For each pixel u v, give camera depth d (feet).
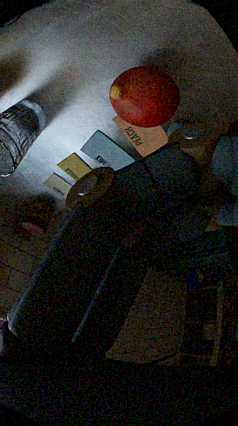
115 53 0.423
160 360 2.973
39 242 1.993
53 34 0.335
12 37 0.297
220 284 3.881
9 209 1.650
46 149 0.887
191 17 0.227
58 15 0.254
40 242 2.004
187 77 0.460
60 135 0.796
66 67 0.479
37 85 0.546
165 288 3.929
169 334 3.548
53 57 0.433
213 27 0.235
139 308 3.022
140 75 0.360
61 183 1.129
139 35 0.345
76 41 0.376
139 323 2.891
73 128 0.753
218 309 3.524
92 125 0.730
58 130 0.769
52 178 1.096
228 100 0.484
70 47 0.399
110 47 0.401
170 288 4.120
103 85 0.551
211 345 4.037
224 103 0.503
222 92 0.465
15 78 0.496
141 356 2.622
